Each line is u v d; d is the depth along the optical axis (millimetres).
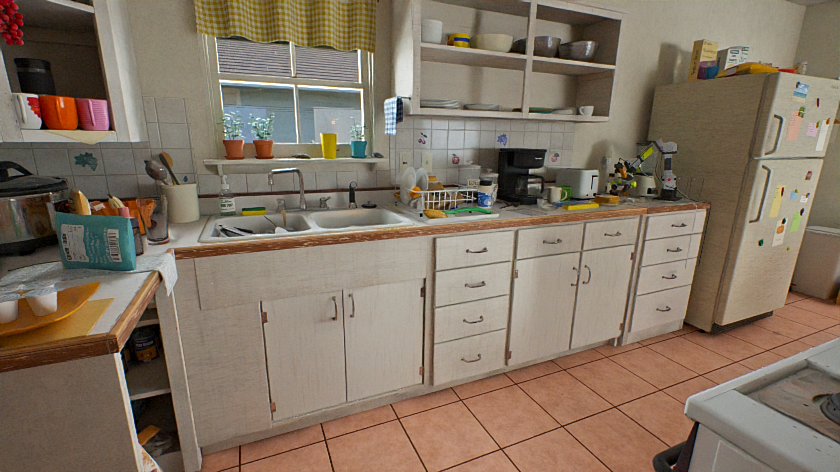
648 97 2851
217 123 1746
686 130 2611
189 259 1336
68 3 1212
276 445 1636
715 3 2904
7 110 1104
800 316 2918
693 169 2592
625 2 2562
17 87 1482
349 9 1889
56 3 1188
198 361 1428
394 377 1816
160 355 1617
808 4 3303
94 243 1016
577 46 2224
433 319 1805
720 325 2601
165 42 1635
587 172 2376
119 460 801
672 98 2677
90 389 749
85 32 1511
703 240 2481
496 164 2443
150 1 1584
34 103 1166
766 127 2210
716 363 2283
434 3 2050
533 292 2006
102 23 1300
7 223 1140
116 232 1009
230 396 1508
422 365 1894
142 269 1070
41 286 785
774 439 489
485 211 1880
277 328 1532
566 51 2269
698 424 561
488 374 2124
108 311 820
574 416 1830
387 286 1688
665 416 1837
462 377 1945
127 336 784
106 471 796
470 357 1935
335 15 1847
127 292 921
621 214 2125
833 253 3136
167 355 1363
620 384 2075
